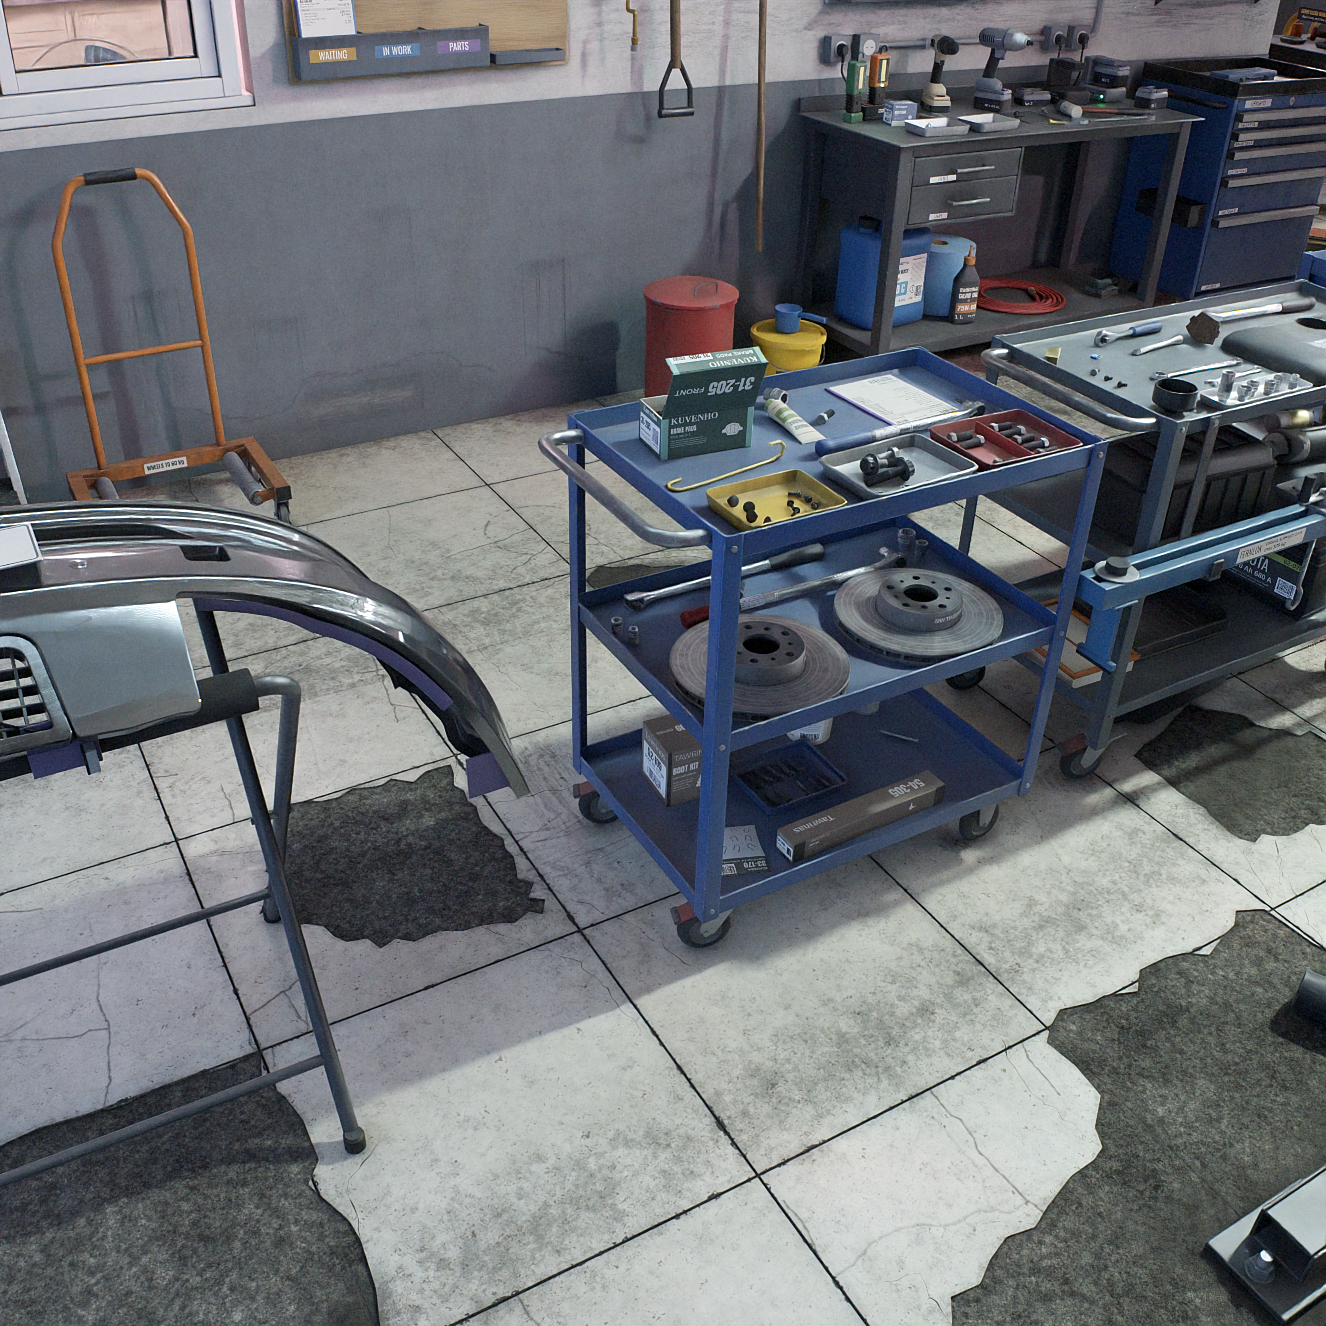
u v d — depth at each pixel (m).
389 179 3.838
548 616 3.354
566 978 2.331
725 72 4.212
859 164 4.314
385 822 2.676
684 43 4.091
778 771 2.621
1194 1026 2.270
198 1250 1.869
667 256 4.442
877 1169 2.014
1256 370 2.623
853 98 4.217
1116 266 5.432
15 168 3.325
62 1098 2.077
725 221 4.487
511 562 3.584
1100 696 2.660
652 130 4.183
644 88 4.100
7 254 3.416
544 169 4.066
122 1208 1.920
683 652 2.287
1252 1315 1.818
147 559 1.631
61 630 1.512
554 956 2.374
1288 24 8.212
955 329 4.622
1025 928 2.461
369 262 3.933
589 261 4.303
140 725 1.477
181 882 2.505
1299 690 3.156
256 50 3.482
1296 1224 1.849
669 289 4.159
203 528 1.874
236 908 2.273
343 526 3.736
